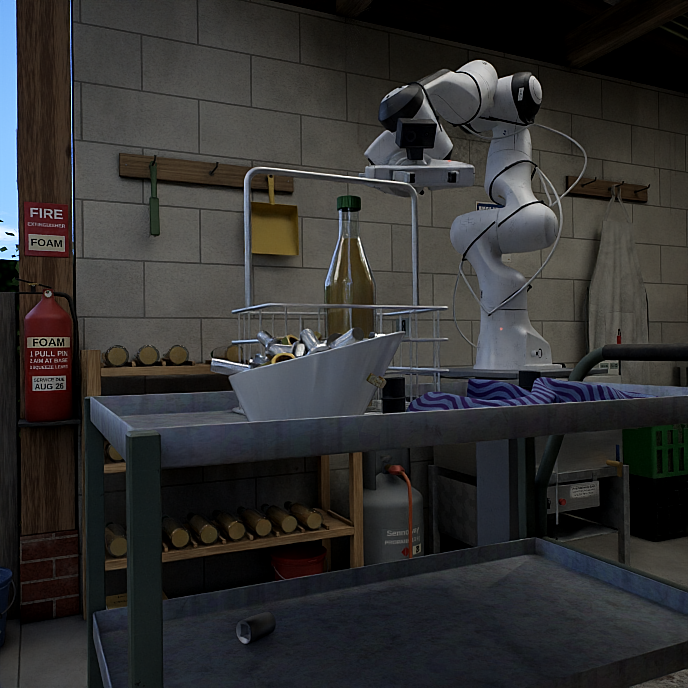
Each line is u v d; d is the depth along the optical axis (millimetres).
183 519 2697
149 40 2656
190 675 807
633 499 3456
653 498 3349
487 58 3370
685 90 4016
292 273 2908
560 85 3576
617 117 3755
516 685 773
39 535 2460
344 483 3007
